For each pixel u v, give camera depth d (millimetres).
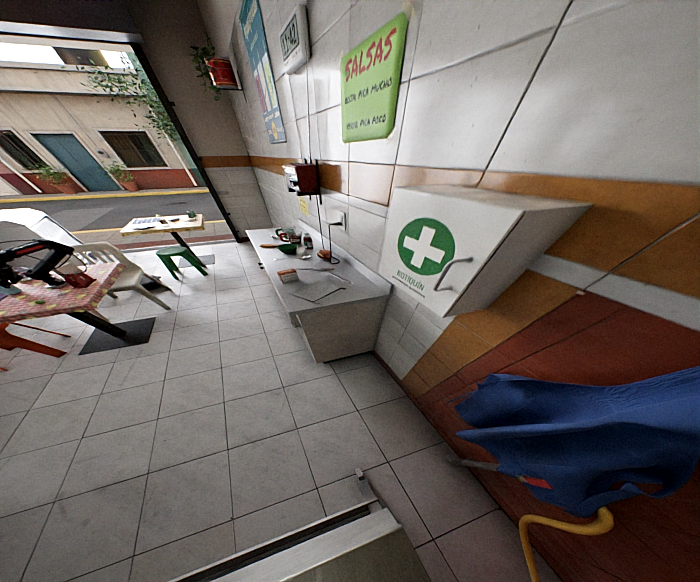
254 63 1232
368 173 751
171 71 2055
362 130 681
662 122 244
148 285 2341
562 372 459
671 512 395
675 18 215
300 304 912
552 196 353
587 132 294
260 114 1557
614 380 385
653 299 306
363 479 973
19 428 1218
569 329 413
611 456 366
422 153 531
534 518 665
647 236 287
